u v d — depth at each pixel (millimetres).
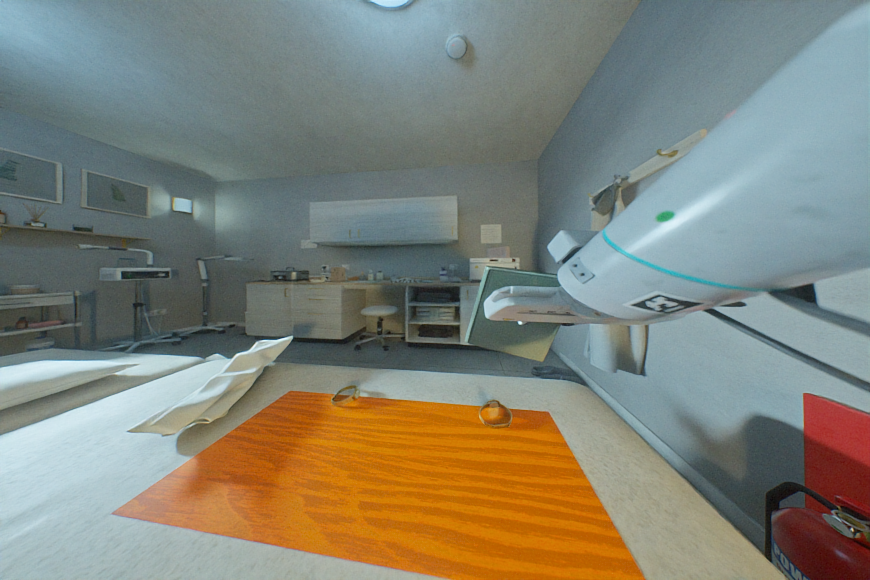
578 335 1314
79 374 470
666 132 729
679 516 228
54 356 657
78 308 1424
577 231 187
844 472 374
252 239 2453
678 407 694
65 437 336
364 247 2269
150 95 1277
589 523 220
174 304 2163
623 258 122
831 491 387
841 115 56
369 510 232
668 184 99
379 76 1156
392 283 1736
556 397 439
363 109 1393
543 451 307
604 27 924
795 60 67
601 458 297
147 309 1980
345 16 882
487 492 251
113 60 1064
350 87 1225
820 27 411
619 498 245
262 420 372
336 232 1964
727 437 563
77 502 242
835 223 66
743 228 79
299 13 871
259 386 482
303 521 222
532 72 1134
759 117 70
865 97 53
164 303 2092
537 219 2036
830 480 388
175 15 876
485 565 189
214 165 2132
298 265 2373
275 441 326
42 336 1350
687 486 265
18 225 1344
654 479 269
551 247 205
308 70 1120
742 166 74
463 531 214
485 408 403
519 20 897
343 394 450
